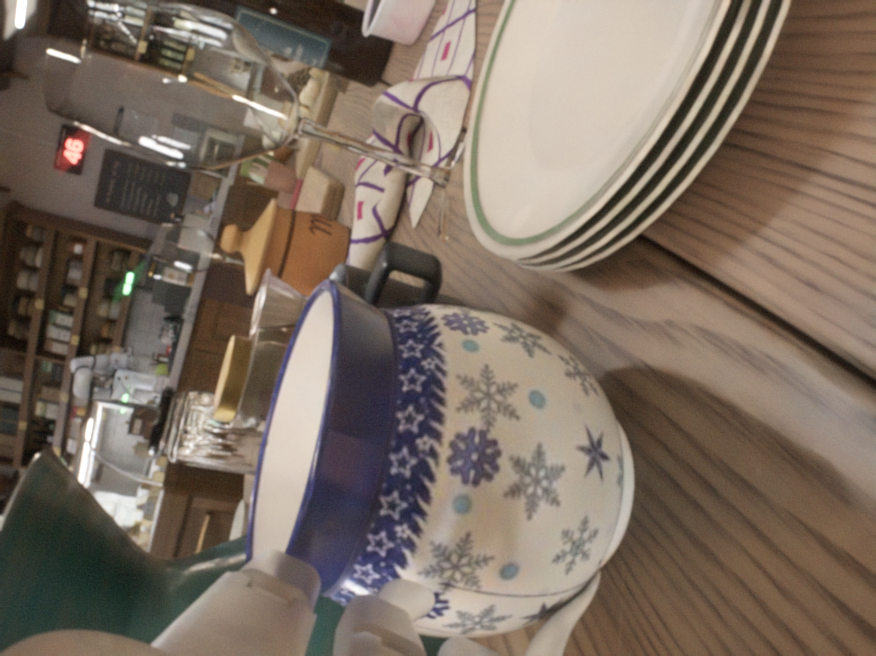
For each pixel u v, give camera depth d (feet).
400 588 0.479
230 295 4.076
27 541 0.631
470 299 1.078
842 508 0.410
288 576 0.347
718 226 0.584
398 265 0.828
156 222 16.470
